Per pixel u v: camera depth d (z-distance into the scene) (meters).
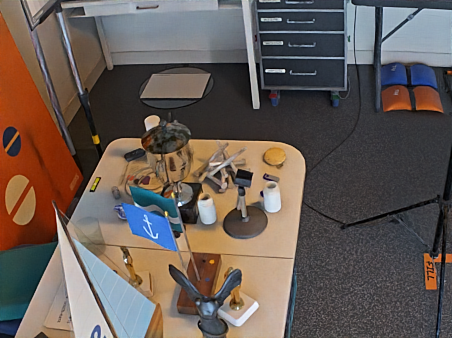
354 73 3.574
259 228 1.589
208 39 3.764
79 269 0.877
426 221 2.551
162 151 1.478
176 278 1.141
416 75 3.385
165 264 1.543
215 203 1.705
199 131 3.281
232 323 1.367
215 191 1.745
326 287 2.345
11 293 1.760
